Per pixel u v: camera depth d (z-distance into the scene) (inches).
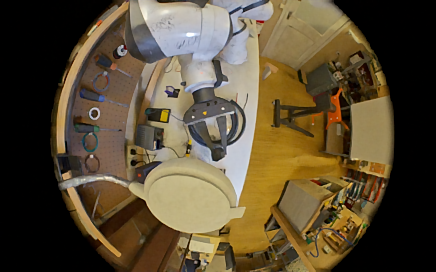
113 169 8.03
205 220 2.97
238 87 17.29
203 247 19.73
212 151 8.57
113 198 6.24
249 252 50.76
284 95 50.76
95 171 3.86
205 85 6.58
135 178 14.68
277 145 50.78
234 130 16.72
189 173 3.05
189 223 2.83
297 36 21.64
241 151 17.29
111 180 2.17
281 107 44.90
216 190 3.10
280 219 35.18
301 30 16.15
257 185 50.79
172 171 2.93
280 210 43.34
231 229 50.77
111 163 7.76
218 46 4.14
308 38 18.35
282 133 50.78
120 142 10.16
